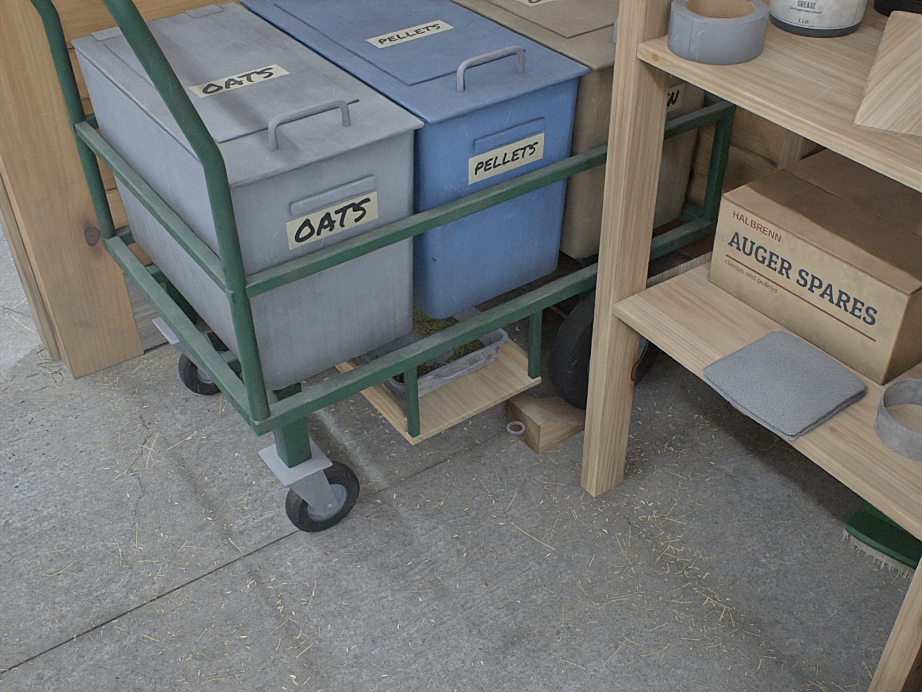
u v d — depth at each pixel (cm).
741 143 170.1
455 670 143.6
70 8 160.3
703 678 142.0
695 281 148.3
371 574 157.3
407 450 178.9
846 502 167.6
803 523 164.2
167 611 152.4
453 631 148.8
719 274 145.8
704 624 149.1
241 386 139.7
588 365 175.9
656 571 157.0
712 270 146.7
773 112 107.1
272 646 147.2
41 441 182.1
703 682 141.5
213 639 148.3
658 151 133.1
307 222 125.8
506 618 150.5
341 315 137.8
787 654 144.9
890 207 136.0
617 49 124.1
